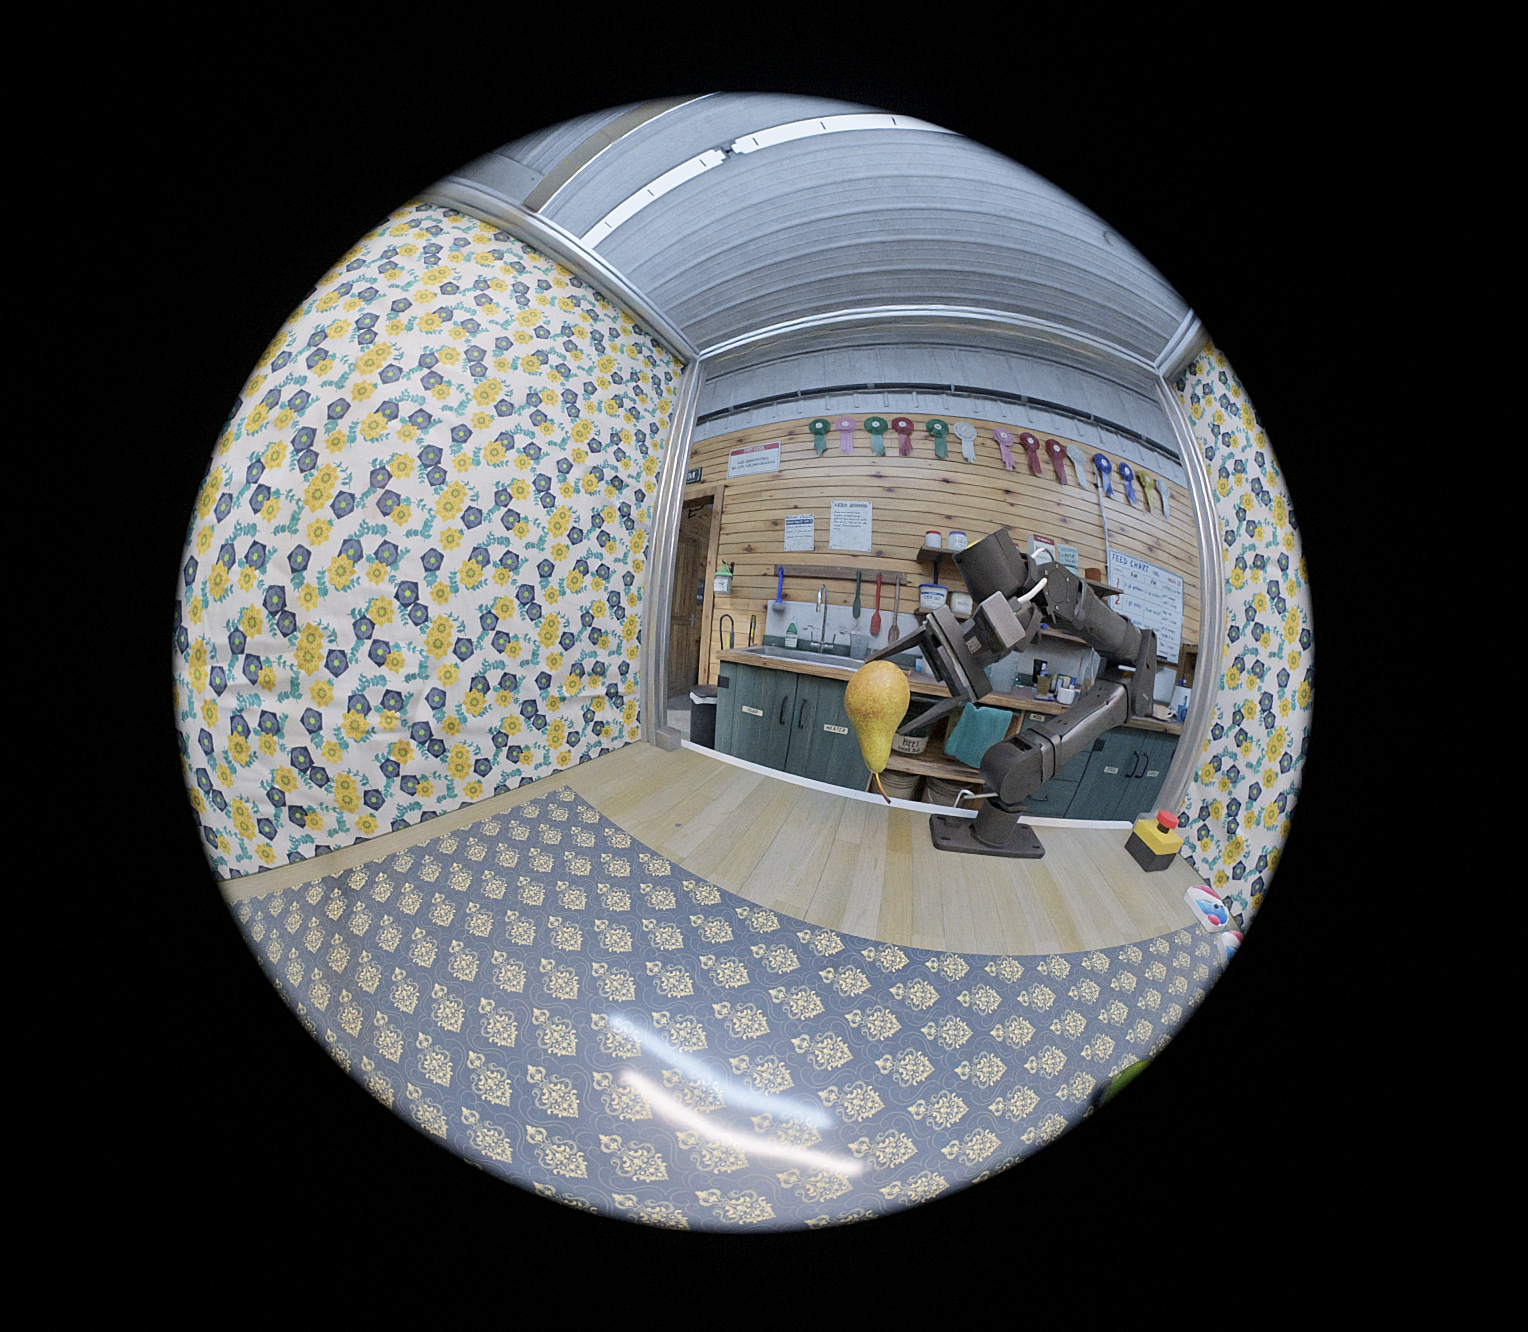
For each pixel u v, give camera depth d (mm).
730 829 313
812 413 1561
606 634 432
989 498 1130
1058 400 596
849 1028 74
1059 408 596
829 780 1252
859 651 1671
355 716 102
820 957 139
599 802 322
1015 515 1063
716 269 646
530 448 231
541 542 294
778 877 237
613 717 467
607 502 373
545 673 338
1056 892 118
